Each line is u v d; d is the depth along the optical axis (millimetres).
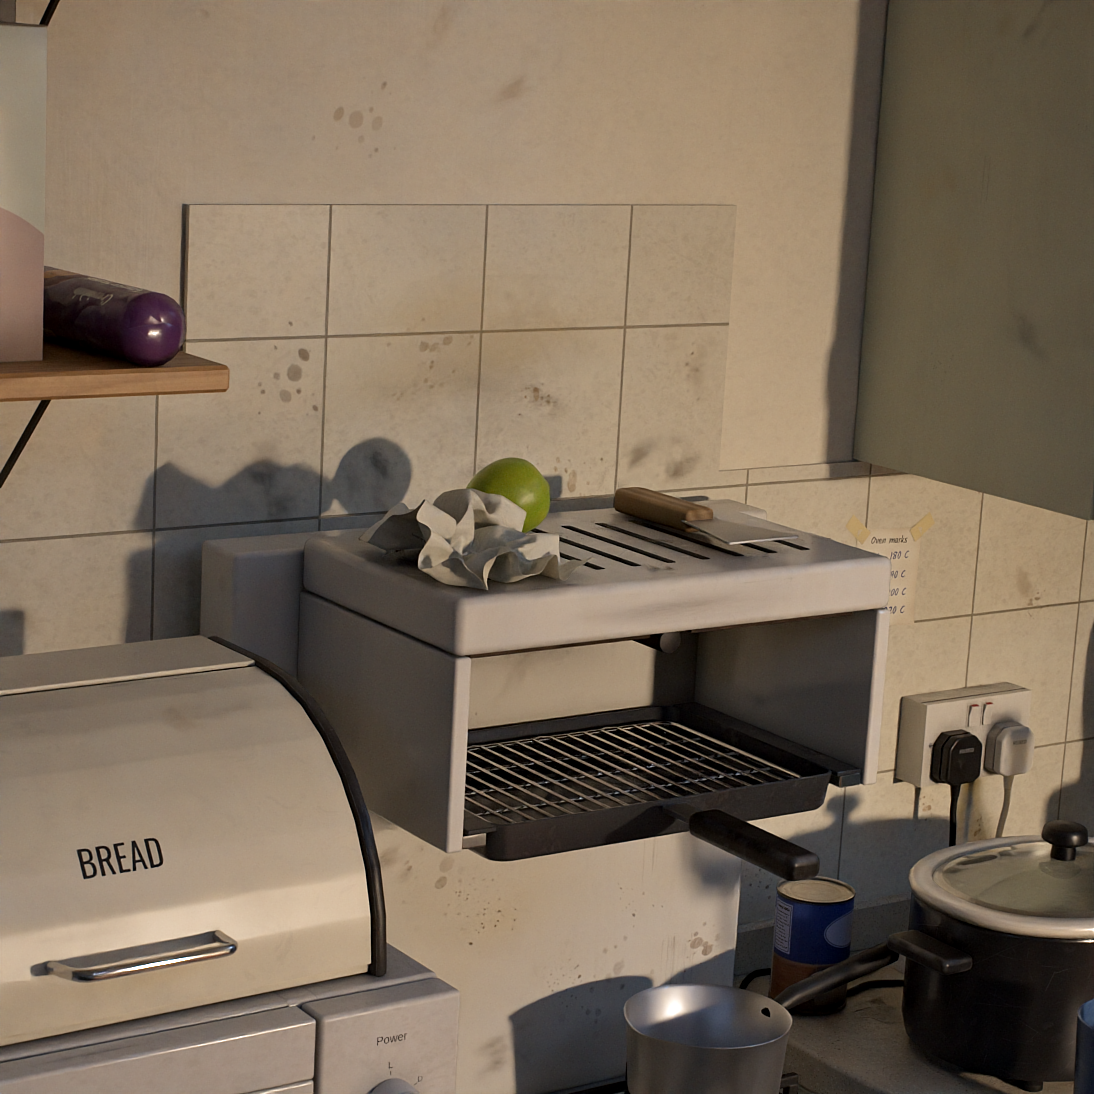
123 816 1713
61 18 2007
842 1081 2371
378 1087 1763
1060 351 2314
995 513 2674
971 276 2400
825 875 2640
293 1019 1724
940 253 2432
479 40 2223
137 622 2141
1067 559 2748
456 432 2280
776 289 2462
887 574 2160
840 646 2206
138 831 1714
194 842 1730
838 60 2450
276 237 2142
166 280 2103
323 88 2148
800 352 2493
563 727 2289
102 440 2090
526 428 2322
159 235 2092
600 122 2311
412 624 1978
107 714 1780
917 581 2631
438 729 1958
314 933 1768
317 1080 1741
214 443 2148
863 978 2596
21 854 1664
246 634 2104
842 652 2205
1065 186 2294
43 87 1853
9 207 1855
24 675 1826
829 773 2172
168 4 2055
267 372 2163
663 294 2378
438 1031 1787
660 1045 2225
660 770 2257
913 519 2611
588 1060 2400
